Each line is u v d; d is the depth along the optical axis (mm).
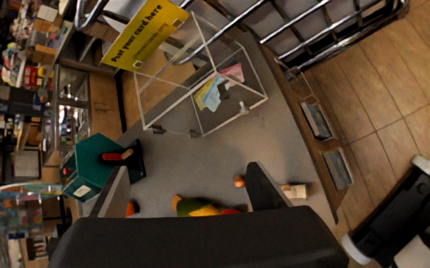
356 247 873
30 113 3998
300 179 436
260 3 705
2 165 5740
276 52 1077
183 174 653
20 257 4697
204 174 602
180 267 58
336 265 68
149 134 779
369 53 1062
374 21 952
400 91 948
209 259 61
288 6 783
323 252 63
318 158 480
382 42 1012
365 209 1014
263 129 503
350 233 982
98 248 61
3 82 6478
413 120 897
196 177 619
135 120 2486
